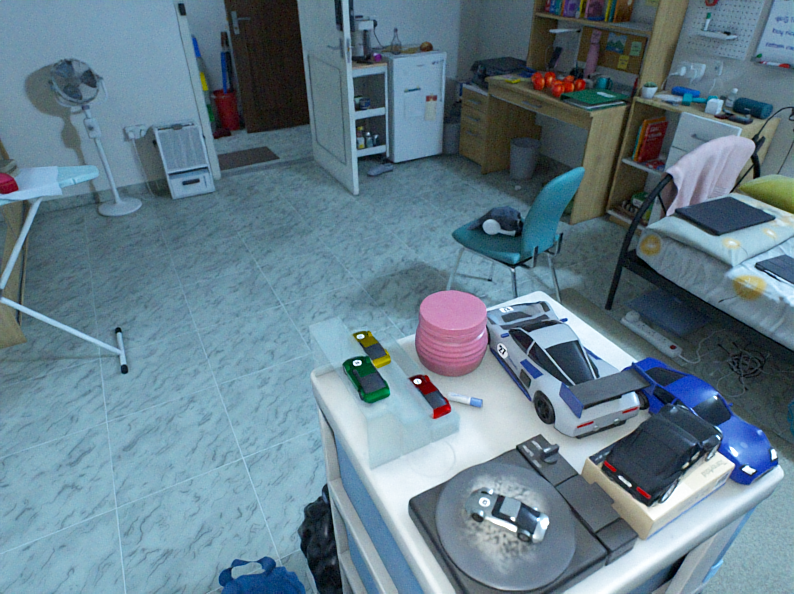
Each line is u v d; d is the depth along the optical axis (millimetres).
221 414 2168
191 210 3751
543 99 3332
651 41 2971
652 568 496
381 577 709
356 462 602
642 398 630
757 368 2318
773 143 2783
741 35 2752
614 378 588
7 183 1832
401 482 562
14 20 3152
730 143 2437
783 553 1656
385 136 4264
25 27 3192
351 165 3794
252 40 4716
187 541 1719
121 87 3584
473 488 512
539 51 3858
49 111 3464
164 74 3664
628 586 488
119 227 3549
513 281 2353
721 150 2426
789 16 2553
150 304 2813
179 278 3019
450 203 3791
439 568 486
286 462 1969
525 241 2246
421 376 650
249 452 2009
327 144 4113
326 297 2845
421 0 4245
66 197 3765
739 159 2543
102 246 3338
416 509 504
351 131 3637
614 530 483
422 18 4325
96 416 2168
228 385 2305
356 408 650
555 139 4167
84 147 3664
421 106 4189
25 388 2306
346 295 2858
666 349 2420
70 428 2117
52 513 1808
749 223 2230
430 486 558
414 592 604
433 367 684
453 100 4864
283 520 1776
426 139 4369
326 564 1190
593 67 3542
